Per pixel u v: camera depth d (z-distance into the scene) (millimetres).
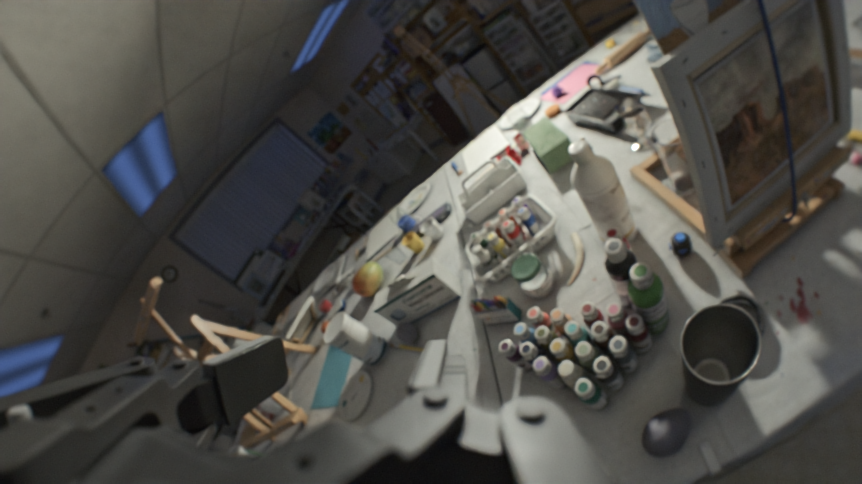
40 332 904
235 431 2206
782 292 232
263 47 1894
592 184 430
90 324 1677
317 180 4215
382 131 4703
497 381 554
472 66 2819
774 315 231
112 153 1028
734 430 204
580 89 996
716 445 212
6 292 553
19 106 353
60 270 973
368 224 4501
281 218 3844
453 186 1286
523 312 609
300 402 1063
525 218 665
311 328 1441
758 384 209
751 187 246
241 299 3253
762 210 249
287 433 977
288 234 3826
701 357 276
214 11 1024
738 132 220
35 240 679
